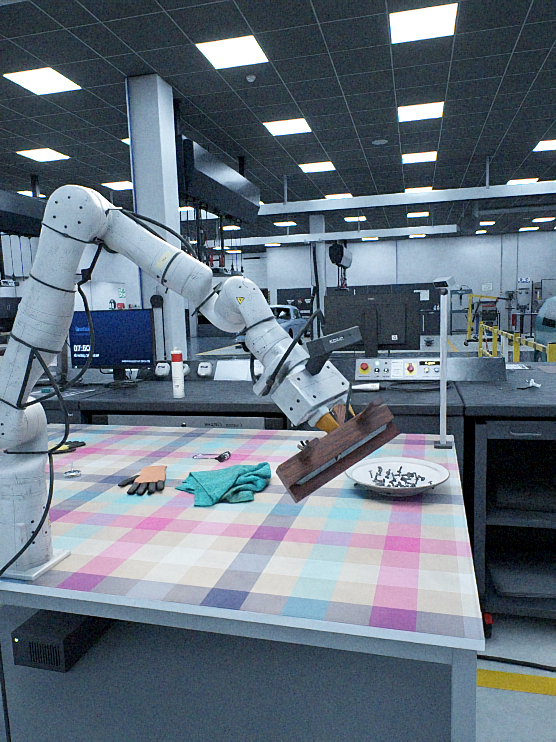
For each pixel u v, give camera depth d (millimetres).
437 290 22144
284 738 1501
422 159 9709
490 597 2293
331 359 2954
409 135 8300
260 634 924
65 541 1218
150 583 1018
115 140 8056
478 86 6475
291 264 23433
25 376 978
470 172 10864
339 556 1101
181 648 1914
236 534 1224
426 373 2782
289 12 4695
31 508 1061
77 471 1706
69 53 5303
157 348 6231
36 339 974
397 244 22291
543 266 21122
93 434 2270
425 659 853
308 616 893
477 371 2737
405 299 3095
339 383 956
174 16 4697
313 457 872
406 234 14572
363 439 903
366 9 4689
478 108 7224
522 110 7359
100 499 1482
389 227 18509
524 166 10517
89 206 919
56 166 9375
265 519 1304
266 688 1700
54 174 9912
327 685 1704
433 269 22092
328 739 1492
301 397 878
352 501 1403
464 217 14169
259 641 1939
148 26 4848
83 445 2075
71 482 1639
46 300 957
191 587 998
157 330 6201
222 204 7772
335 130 7939
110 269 19975
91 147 8349
